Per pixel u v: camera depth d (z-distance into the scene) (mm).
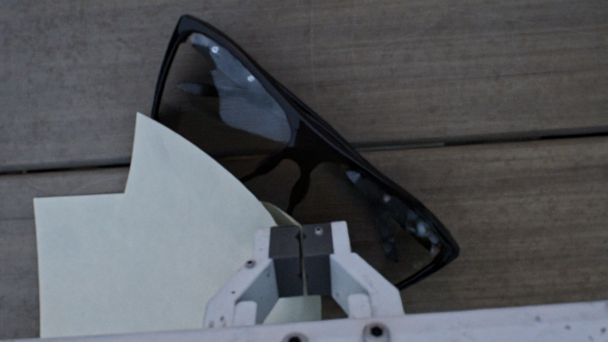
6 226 225
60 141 221
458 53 212
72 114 221
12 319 227
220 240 198
